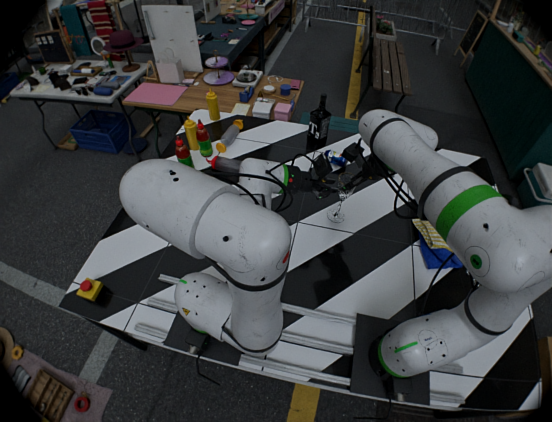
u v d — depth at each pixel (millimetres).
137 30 4260
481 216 406
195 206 372
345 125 1953
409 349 644
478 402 782
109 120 2719
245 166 841
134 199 399
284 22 4622
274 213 392
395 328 733
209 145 1378
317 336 912
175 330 881
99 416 1307
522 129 2405
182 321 900
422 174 522
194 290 709
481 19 3662
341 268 1069
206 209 380
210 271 1042
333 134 1584
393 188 621
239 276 390
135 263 1049
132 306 946
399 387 738
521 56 2471
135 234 1129
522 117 2420
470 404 780
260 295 432
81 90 1906
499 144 2774
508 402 772
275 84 2039
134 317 923
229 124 1609
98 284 933
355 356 852
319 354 878
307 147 1505
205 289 713
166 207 381
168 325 914
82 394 1339
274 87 1965
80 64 2246
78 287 975
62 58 2225
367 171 898
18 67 3710
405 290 1020
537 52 2405
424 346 640
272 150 1480
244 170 842
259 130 1583
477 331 647
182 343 857
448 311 717
